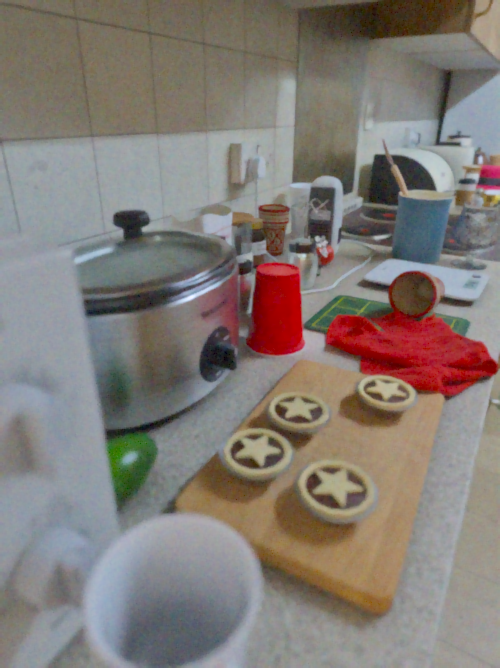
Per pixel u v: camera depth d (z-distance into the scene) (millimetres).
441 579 351
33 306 215
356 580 331
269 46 1056
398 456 450
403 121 2170
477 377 602
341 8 1321
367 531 370
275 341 662
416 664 297
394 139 2109
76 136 675
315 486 387
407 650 305
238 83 986
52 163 651
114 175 752
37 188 640
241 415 541
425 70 2304
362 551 353
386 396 504
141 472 403
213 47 890
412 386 547
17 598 248
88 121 687
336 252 1149
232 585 246
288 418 474
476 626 1218
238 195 1087
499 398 1323
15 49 572
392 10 1498
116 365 456
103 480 286
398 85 1973
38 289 215
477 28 1504
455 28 1431
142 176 807
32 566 237
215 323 528
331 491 378
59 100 639
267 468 408
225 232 822
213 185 992
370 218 1556
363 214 1602
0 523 227
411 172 1687
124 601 242
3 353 207
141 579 251
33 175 631
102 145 718
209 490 409
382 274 958
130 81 737
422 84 2316
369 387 528
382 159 1724
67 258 225
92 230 739
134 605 251
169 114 829
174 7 781
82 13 639
